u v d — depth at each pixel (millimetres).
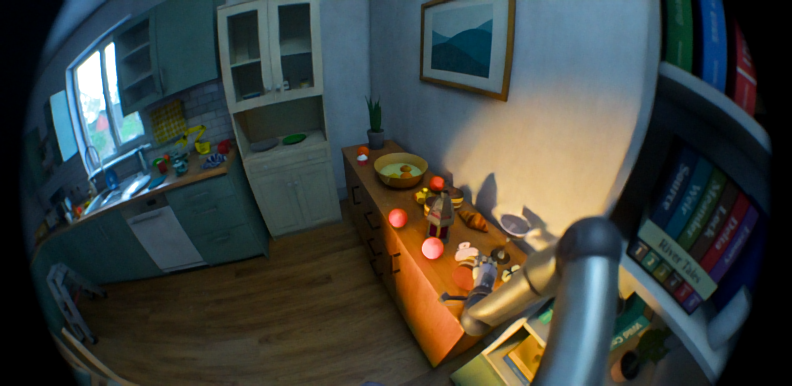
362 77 1818
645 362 149
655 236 164
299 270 1546
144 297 889
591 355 94
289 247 1741
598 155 428
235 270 1449
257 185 1462
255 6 868
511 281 292
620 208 321
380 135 1465
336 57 1628
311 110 1738
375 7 1405
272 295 1320
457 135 1003
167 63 755
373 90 1858
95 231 542
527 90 598
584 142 462
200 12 720
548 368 116
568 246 187
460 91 900
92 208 588
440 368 951
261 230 1630
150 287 1006
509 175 769
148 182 938
